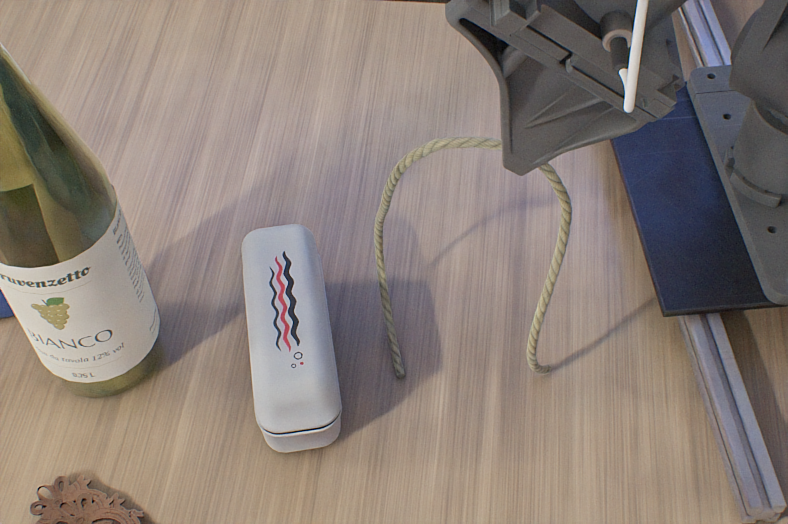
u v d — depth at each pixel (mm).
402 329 669
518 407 633
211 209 732
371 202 733
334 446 621
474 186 739
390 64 816
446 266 698
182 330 672
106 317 582
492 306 678
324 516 595
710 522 588
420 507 597
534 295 682
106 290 568
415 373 649
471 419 629
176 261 705
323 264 701
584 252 702
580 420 627
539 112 454
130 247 581
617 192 733
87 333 584
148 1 867
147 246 714
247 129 778
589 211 723
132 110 792
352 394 641
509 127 461
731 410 608
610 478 605
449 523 590
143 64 822
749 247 664
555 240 709
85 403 642
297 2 863
